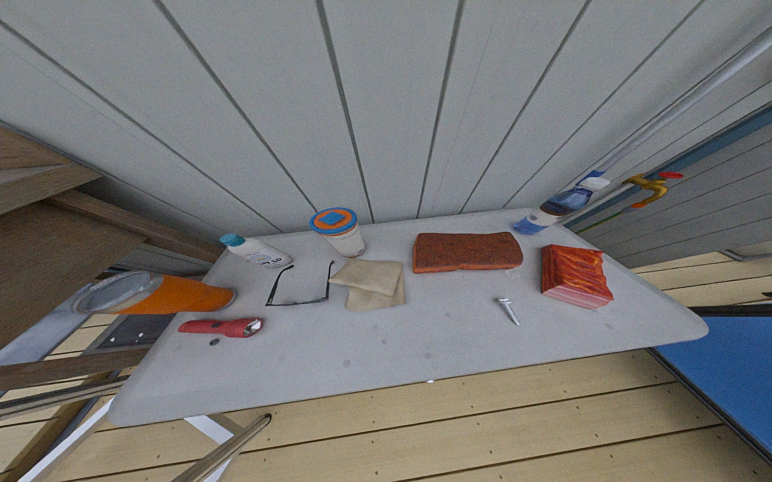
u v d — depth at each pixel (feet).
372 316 1.073
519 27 0.764
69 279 1.002
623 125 1.295
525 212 1.782
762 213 1.754
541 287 1.155
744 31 0.874
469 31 0.756
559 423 1.763
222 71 0.775
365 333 1.002
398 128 1.107
